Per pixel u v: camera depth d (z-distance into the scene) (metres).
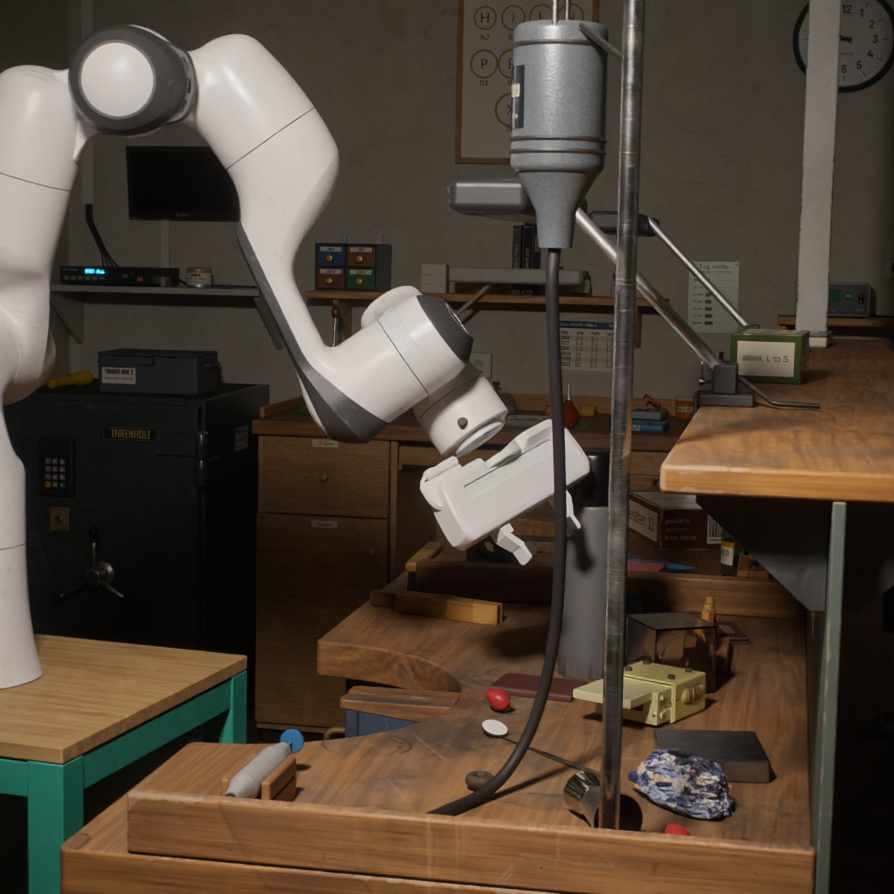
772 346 2.057
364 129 5.221
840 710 2.372
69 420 4.805
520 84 1.374
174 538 4.781
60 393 4.869
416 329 1.731
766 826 1.455
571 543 1.939
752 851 1.259
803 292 3.245
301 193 1.693
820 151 3.211
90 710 1.663
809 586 1.282
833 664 1.233
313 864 1.328
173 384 4.857
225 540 4.983
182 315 5.400
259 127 1.672
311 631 4.770
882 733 2.231
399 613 2.283
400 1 5.158
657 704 1.742
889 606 2.274
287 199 1.693
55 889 1.555
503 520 1.793
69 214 5.438
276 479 4.743
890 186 4.935
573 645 1.946
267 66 1.685
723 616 2.306
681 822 1.461
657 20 5.015
